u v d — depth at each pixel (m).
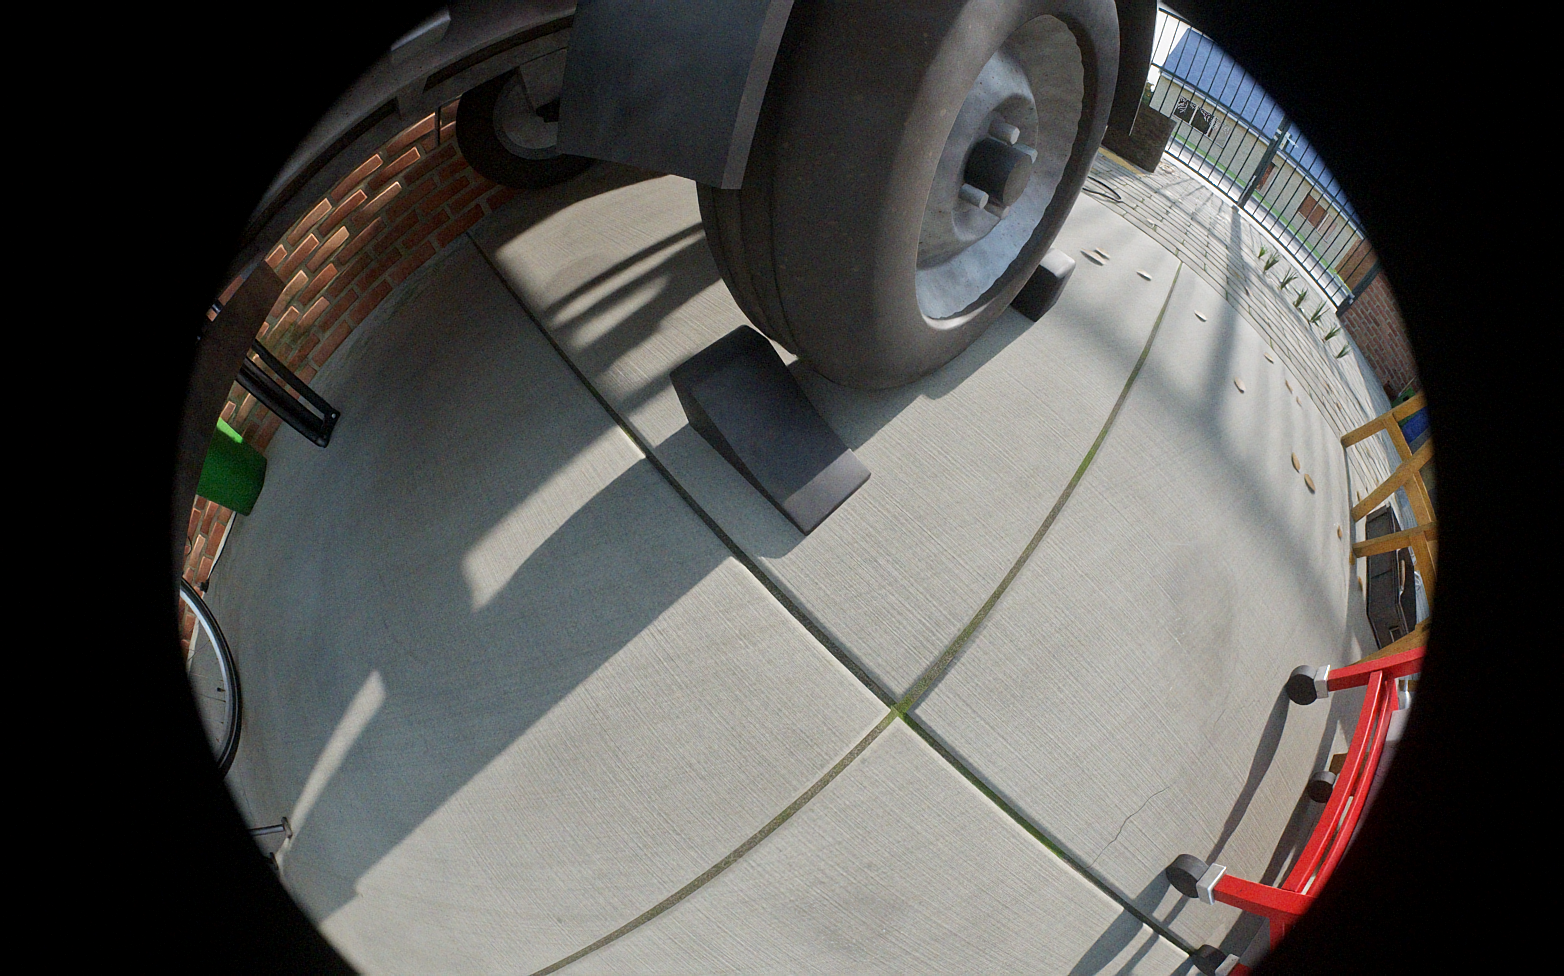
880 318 0.260
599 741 0.342
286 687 0.308
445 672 0.357
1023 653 0.370
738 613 0.391
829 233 0.178
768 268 0.209
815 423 0.423
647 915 0.274
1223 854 0.236
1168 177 1.297
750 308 0.283
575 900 0.270
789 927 0.271
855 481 0.424
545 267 0.634
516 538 0.420
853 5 0.073
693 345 0.519
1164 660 0.355
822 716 0.355
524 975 0.210
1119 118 0.244
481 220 0.820
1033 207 0.353
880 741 0.345
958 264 0.396
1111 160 1.138
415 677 0.351
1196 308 0.628
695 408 0.391
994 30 0.088
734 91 0.072
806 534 0.411
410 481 0.456
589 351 0.525
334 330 0.620
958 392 0.486
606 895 0.277
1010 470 0.446
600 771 0.331
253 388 0.260
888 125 0.125
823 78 0.105
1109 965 0.204
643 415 0.477
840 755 0.342
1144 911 0.231
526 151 0.680
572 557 0.412
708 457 0.453
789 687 0.366
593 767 0.332
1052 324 0.547
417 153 0.475
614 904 0.273
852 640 0.380
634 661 0.373
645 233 0.651
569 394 0.496
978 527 0.420
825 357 0.291
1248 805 0.257
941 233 0.292
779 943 0.263
